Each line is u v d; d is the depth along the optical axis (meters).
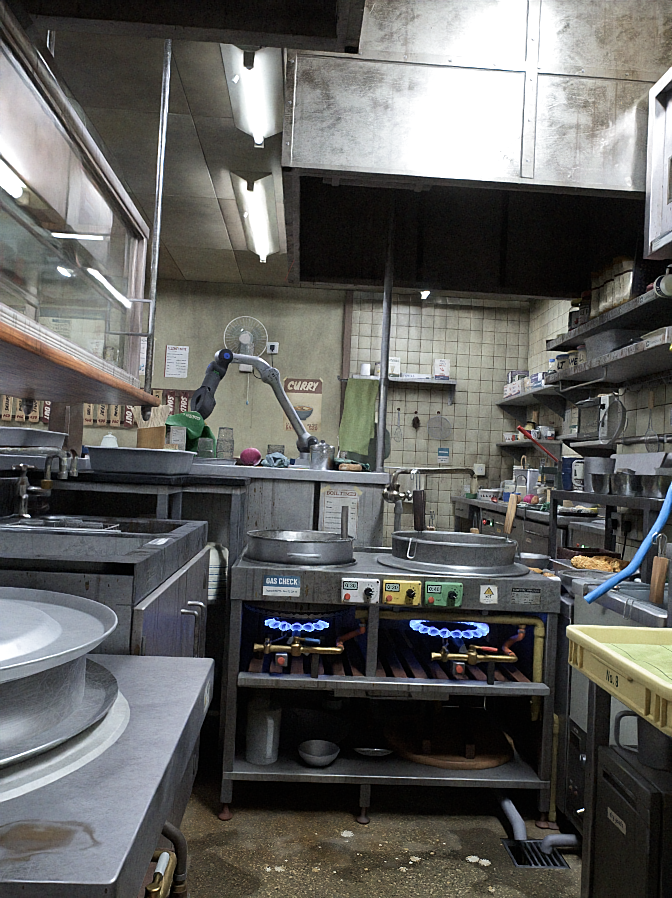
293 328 5.617
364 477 2.563
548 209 3.072
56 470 2.121
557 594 1.969
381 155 1.858
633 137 1.893
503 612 2.071
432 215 3.044
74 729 0.736
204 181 3.606
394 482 2.388
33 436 2.102
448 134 1.868
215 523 2.552
